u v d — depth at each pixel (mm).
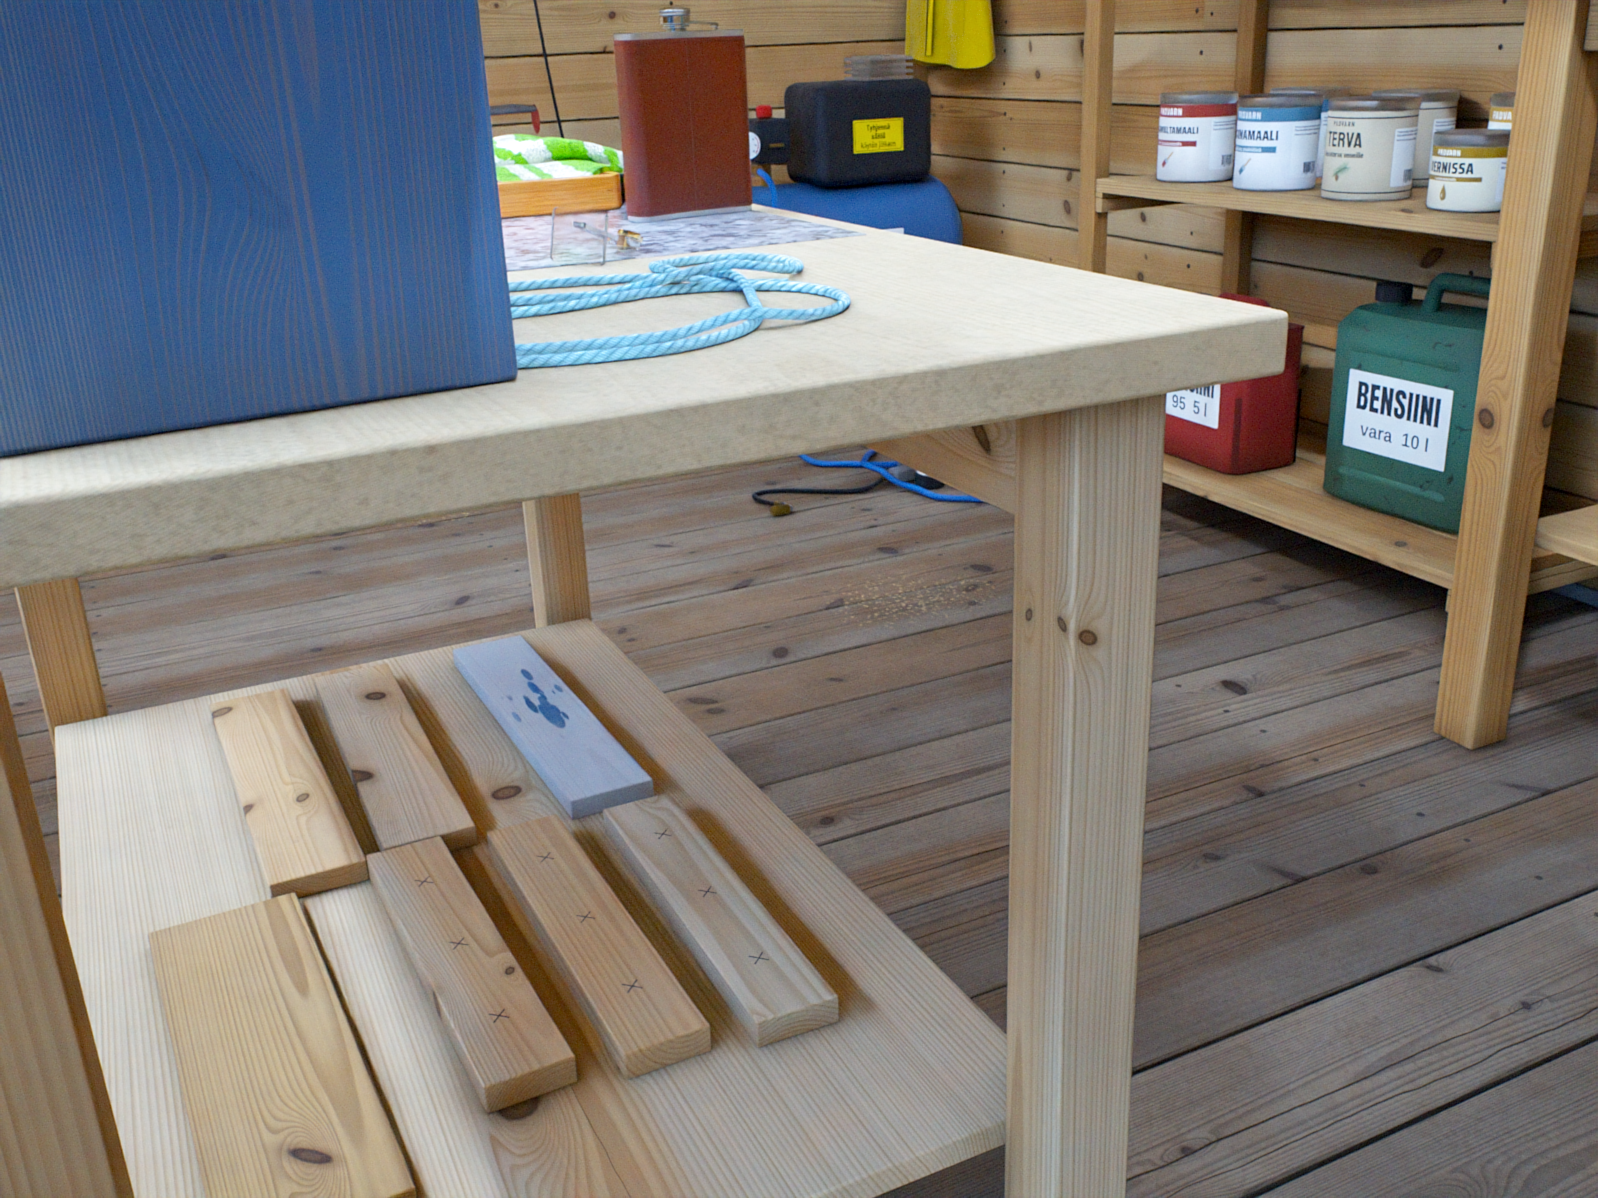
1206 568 2225
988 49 2956
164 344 493
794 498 2629
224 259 494
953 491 2634
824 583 2222
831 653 1979
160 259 485
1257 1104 1130
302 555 2431
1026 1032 794
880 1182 809
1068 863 727
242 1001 948
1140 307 655
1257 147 2042
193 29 470
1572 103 1410
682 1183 801
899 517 2506
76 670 1370
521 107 2542
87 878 1120
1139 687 712
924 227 2944
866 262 808
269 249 501
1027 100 3042
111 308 481
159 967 987
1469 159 1753
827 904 1051
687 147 1010
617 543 2430
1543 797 1549
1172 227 2660
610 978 944
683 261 815
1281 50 2349
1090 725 705
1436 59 2094
